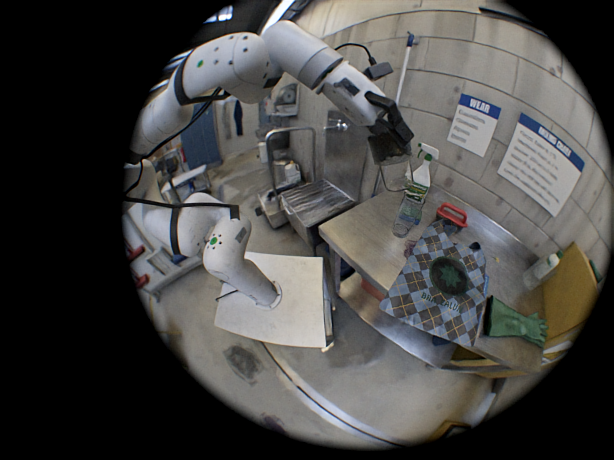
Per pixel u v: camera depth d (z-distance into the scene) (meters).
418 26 0.325
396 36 0.428
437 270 0.370
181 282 0.453
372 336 0.774
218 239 0.177
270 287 0.329
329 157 1.241
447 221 0.518
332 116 1.012
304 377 0.416
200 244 0.155
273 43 0.077
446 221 0.521
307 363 0.514
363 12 0.381
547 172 0.289
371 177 1.022
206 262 0.140
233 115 2.145
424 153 0.702
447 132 0.574
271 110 1.697
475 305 0.261
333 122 1.033
